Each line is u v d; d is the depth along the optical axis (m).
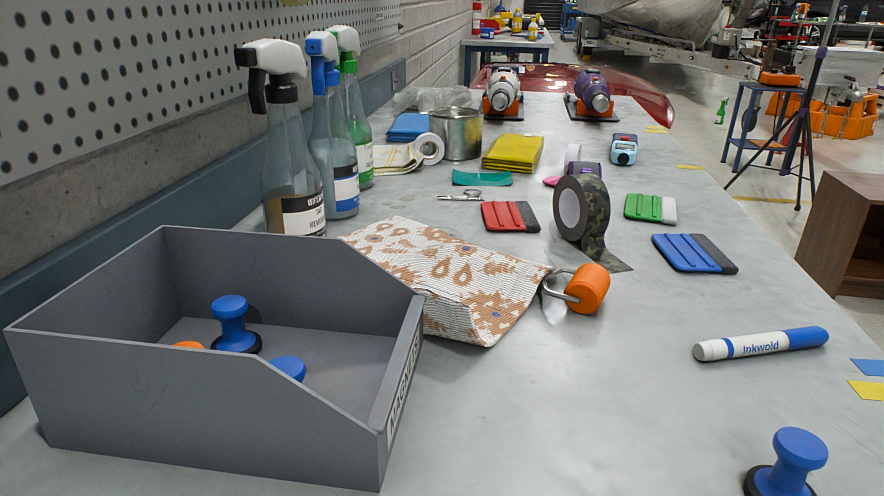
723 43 5.673
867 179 2.400
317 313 0.502
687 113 5.984
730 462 0.378
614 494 0.353
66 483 0.352
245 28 0.733
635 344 0.505
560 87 2.213
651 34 8.139
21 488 0.347
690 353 0.493
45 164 0.433
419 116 1.252
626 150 1.018
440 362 0.475
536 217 0.782
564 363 0.477
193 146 0.663
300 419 0.332
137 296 0.457
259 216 0.767
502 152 0.997
